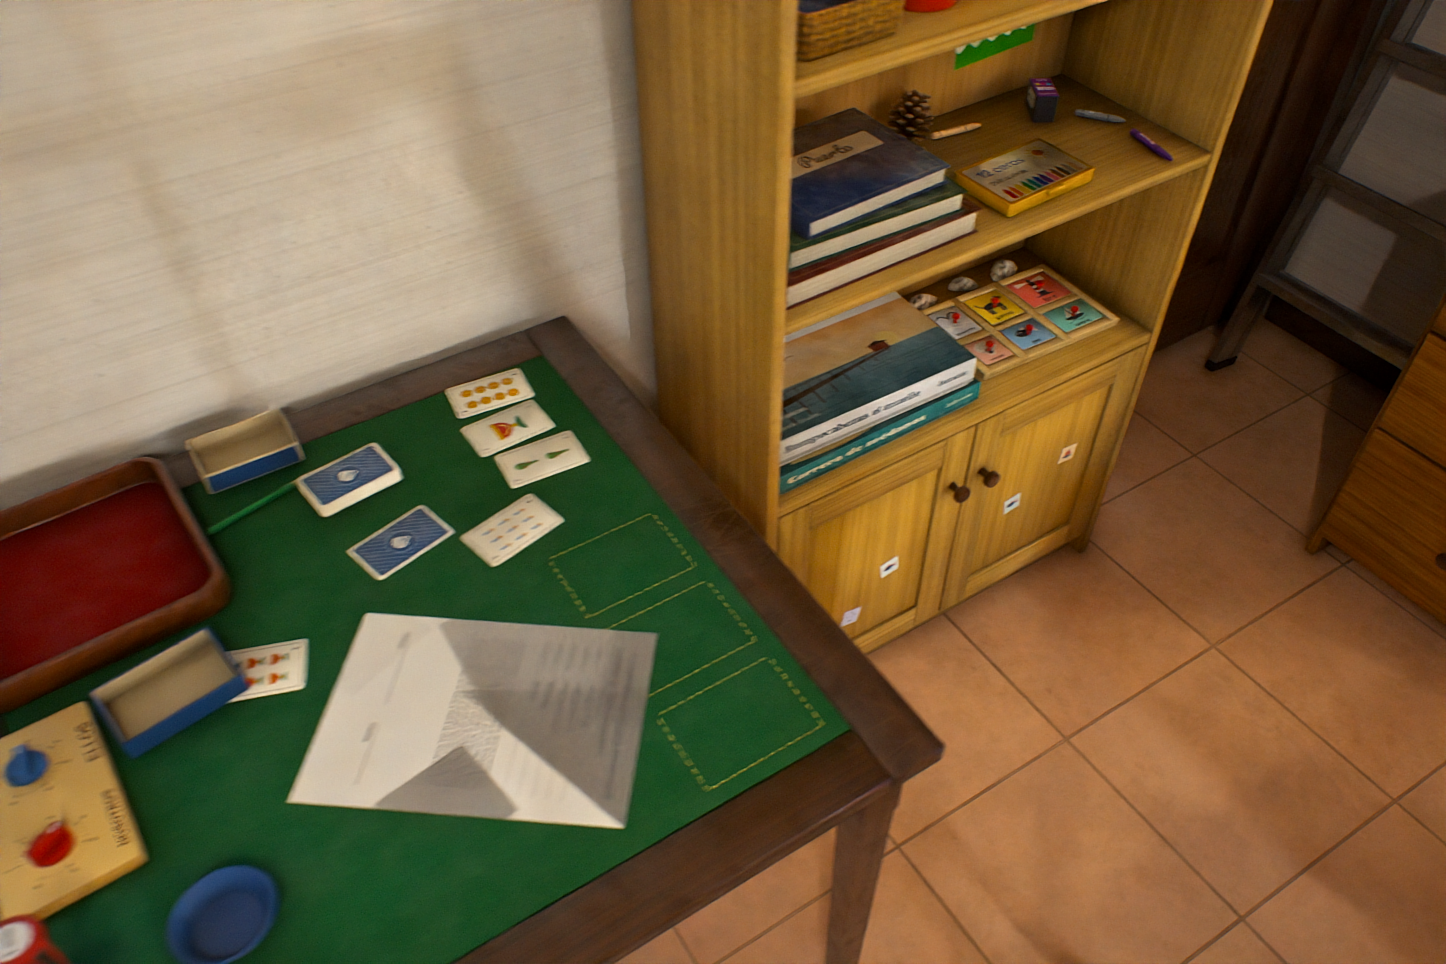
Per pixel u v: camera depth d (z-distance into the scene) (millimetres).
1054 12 1230
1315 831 1764
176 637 1123
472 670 1093
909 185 1364
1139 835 1758
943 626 2043
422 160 1281
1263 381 2522
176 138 1126
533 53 1276
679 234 1405
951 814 1782
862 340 1630
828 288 1341
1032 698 1934
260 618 1139
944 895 1690
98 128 1084
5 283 1123
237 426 1305
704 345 1471
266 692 1077
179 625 1118
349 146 1225
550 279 1481
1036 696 1937
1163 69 1583
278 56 1131
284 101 1160
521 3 1233
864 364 1592
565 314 1530
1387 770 1839
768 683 1082
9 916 913
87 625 1124
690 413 1605
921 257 1393
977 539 1907
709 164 1266
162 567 1177
